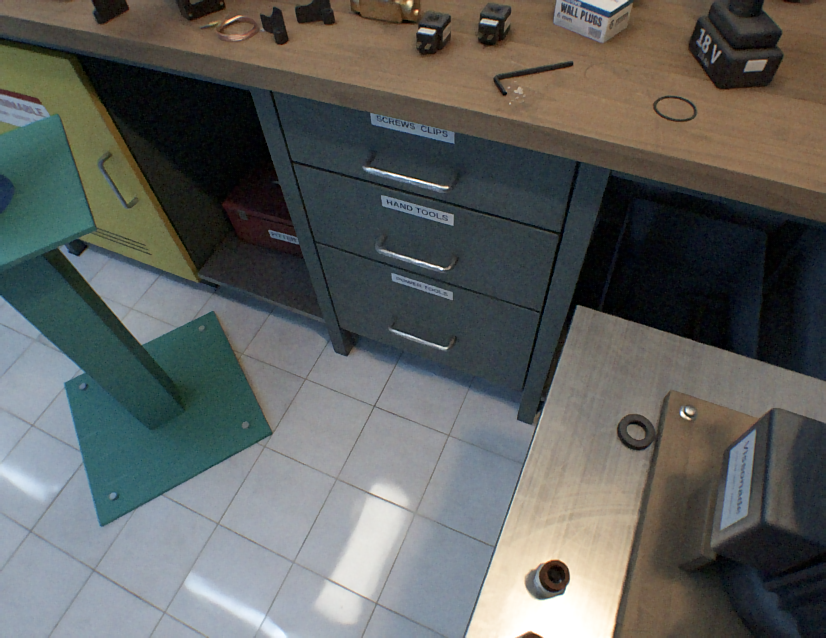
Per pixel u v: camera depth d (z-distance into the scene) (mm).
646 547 446
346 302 1264
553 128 639
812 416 522
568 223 798
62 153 894
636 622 414
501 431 1365
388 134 808
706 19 684
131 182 1256
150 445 1370
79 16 870
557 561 418
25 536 1260
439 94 687
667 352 571
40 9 895
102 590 1186
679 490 471
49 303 977
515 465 1313
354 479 1312
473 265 966
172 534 1252
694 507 441
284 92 771
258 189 1484
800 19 763
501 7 740
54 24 859
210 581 1190
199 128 1361
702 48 688
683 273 1433
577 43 744
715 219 1318
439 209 890
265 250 1553
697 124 632
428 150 800
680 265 1449
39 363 1543
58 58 1000
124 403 1272
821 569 315
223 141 1459
